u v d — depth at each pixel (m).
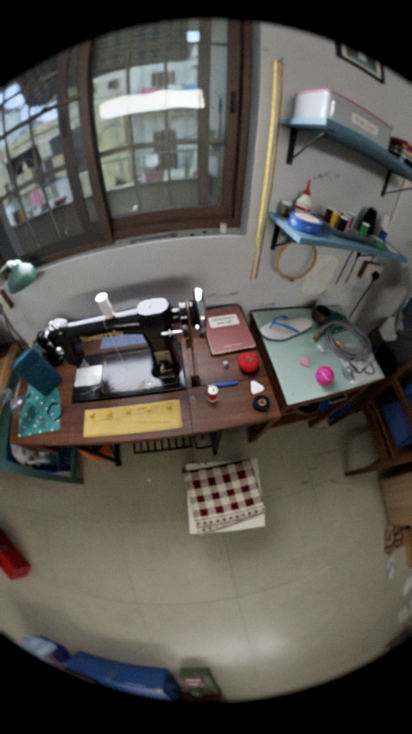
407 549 0.622
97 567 0.737
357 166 0.358
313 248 0.600
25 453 0.862
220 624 0.546
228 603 0.654
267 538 0.908
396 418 0.768
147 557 0.828
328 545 0.832
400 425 0.737
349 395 0.877
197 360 0.672
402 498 0.749
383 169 0.337
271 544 0.883
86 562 0.743
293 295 0.839
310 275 0.752
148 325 0.453
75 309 0.688
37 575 0.560
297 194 0.470
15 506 0.845
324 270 0.735
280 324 0.756
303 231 0.431
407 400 0.643
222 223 0.574
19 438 0.489
